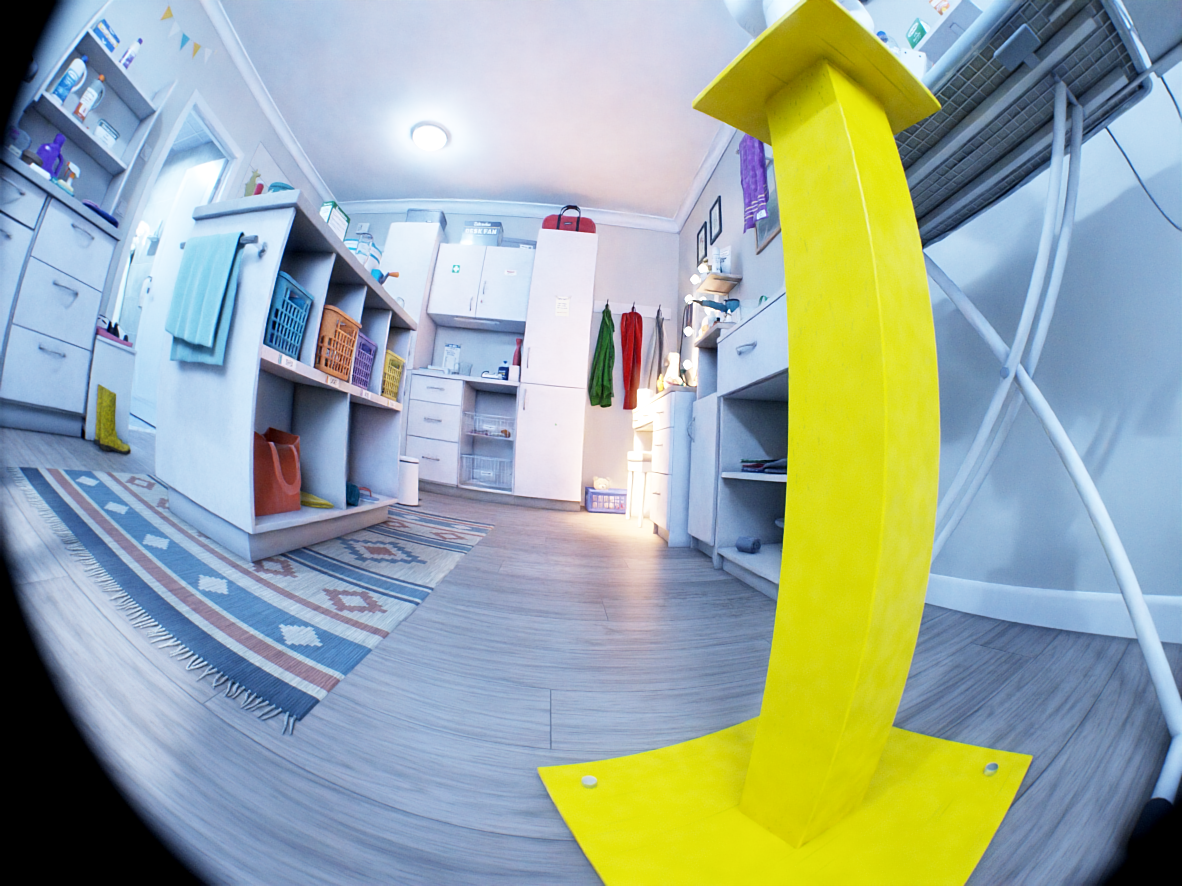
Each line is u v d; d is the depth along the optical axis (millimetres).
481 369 3717
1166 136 195
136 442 724
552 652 727
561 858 169
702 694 582
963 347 917
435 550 1351
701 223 3592
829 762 200
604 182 3725
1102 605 296
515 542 1800
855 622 241
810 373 336
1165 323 274
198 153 1656
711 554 1803
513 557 1516
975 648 498
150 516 370
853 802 205
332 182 3253
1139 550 256
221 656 212
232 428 604
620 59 2328
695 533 1904
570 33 2093
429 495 2805
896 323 289
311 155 2750
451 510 2360
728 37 2093
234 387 626
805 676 262
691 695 580
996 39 309
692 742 412
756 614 1016
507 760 331
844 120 320
